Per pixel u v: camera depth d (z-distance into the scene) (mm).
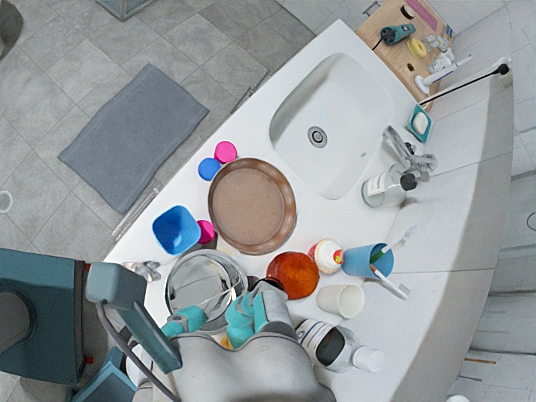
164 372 132
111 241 1258
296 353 148
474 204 542
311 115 870
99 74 1324
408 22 1083
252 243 594
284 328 167
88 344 1138
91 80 1304
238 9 1706
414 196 761
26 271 845
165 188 552
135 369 954
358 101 911
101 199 1265
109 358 1046
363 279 690
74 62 1274
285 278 549
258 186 617
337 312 564
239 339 273
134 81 1379
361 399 449
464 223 537
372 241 717
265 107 658
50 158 1187
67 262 914
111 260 495
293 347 151
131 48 1406
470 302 408
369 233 716
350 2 1556
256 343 150
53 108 1213
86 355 1124
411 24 1007
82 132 1250
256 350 146
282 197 633
